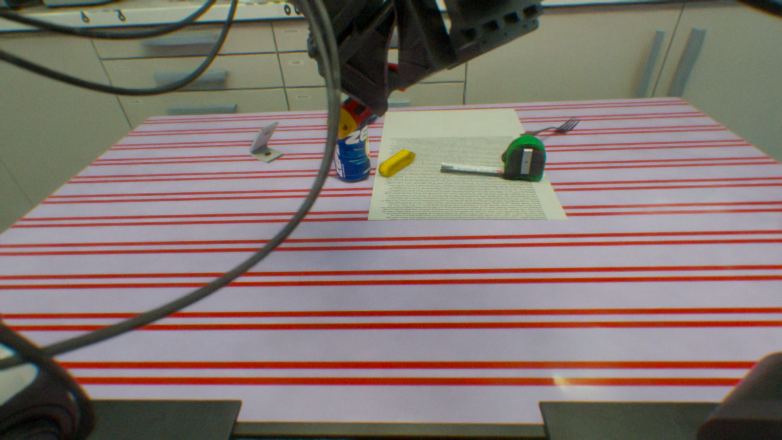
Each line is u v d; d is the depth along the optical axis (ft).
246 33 3.399
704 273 1.606
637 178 2.184
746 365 1.283
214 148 2.754
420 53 0.970
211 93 3.733
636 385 1.248
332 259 1.787
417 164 2.429
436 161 2.447
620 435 1.023
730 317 1.432
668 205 1.976
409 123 2.918
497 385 1.272
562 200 2.056
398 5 0.921
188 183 2.390
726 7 3.086
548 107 3.024
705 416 1.049
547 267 1.678
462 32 0.821
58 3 3.604
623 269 1.647
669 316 1.449
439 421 1.191
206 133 2.964
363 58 1.232
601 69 3.410
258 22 3.343
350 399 1.260
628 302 1.509
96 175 2.530
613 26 3.209
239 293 1.650
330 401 1.258
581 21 3.200
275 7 3.206
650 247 1.743
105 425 1.113
